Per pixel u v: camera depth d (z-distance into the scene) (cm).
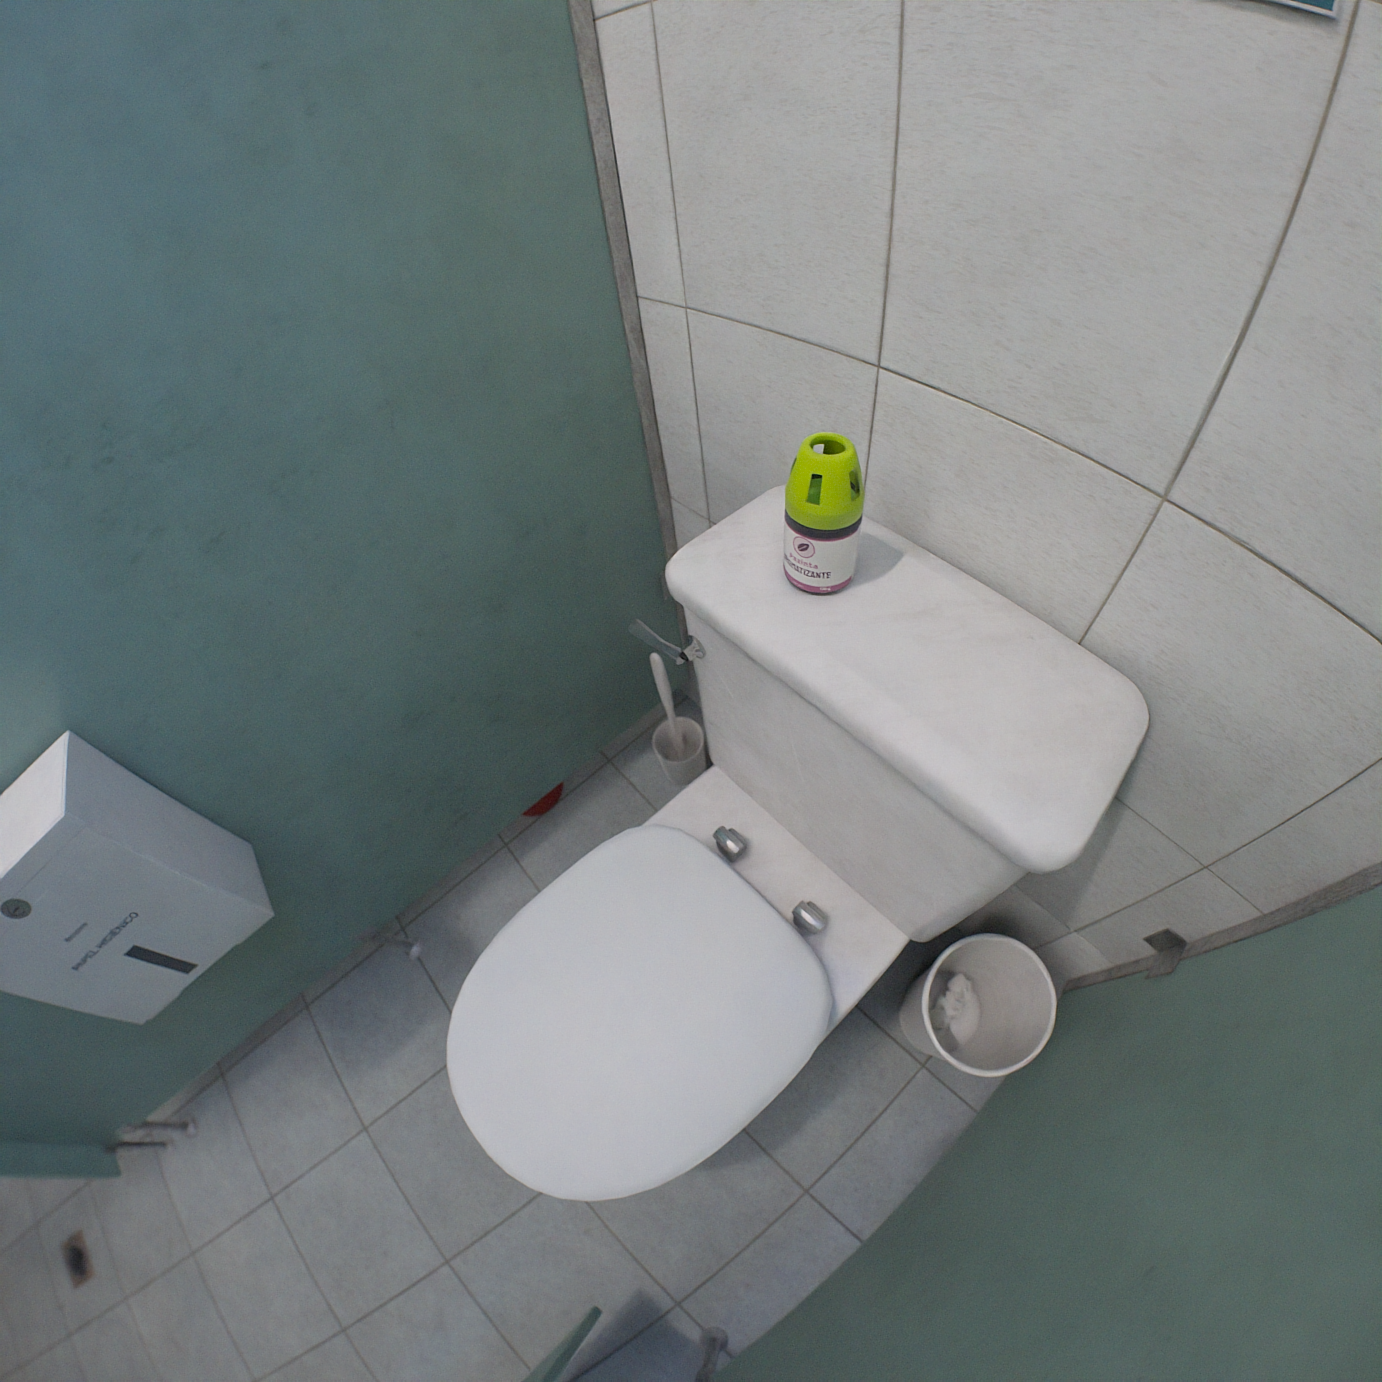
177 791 49.9
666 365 64.3
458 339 48.8
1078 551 39.4
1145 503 32.7
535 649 82.9
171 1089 67.2
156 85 18.2
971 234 30.1
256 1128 78.3
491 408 56.1
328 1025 93.2
